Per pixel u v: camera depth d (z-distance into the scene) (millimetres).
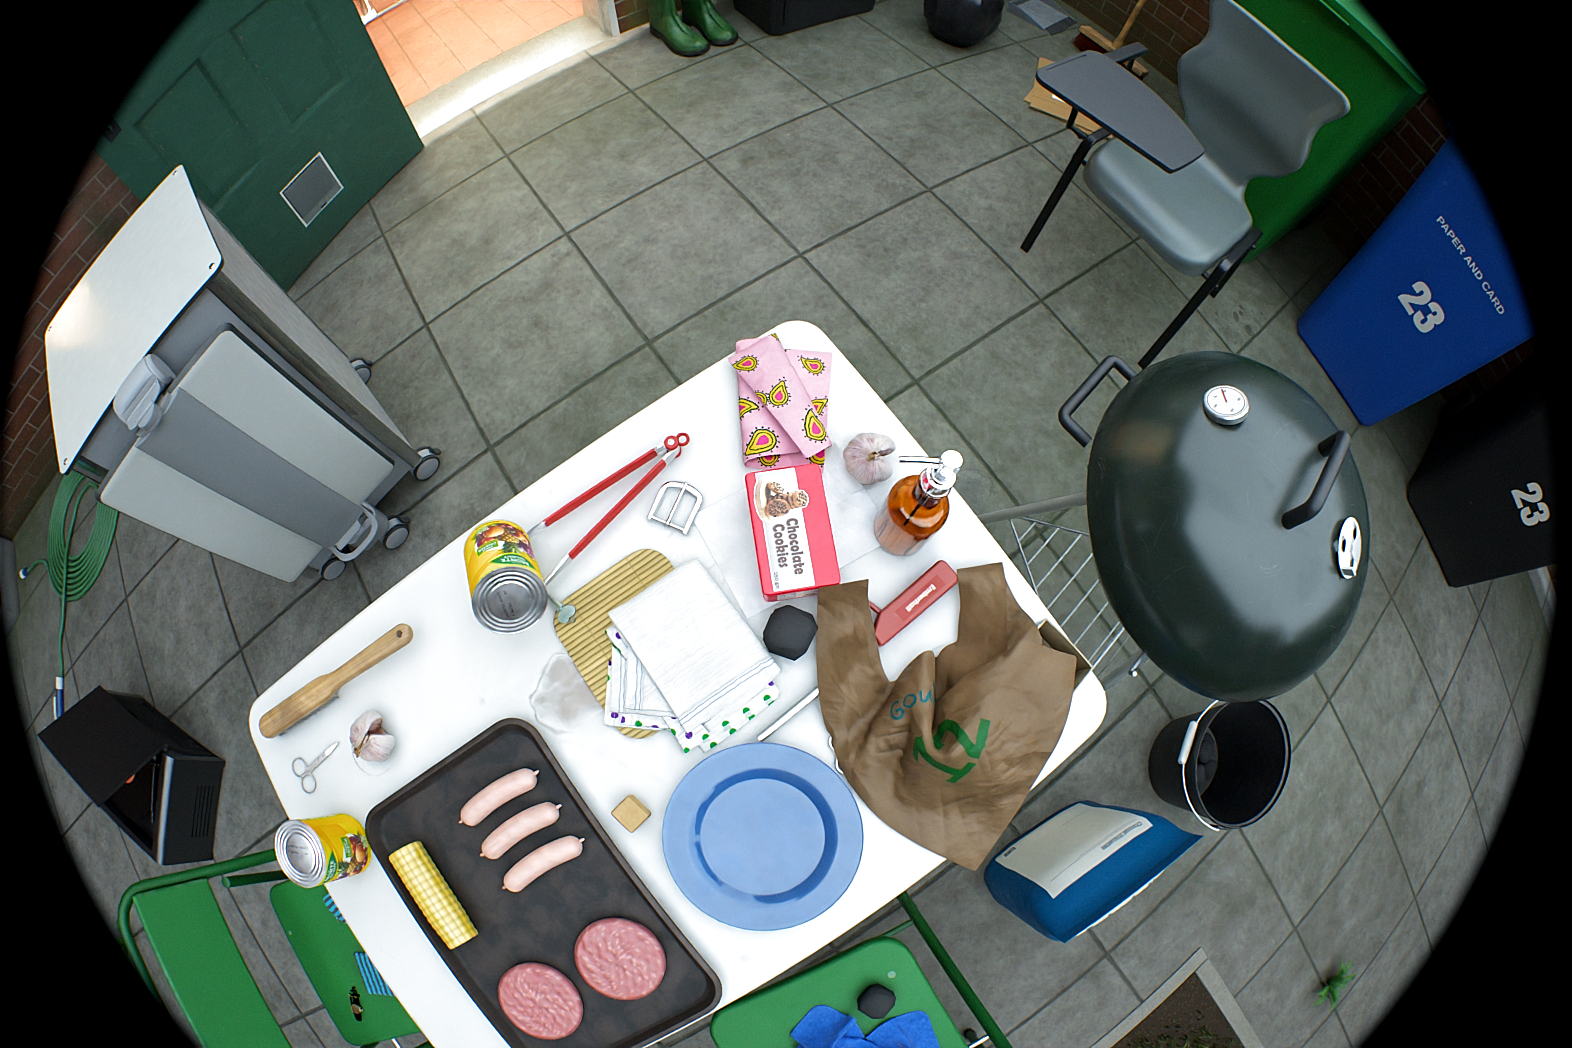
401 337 1633
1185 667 703
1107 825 1083
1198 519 661
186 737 1283
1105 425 797
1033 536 1499
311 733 674
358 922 612
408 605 721
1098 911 915
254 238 1448
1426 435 1614
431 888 594
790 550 692
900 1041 798
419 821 650
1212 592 653
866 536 748
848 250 1703
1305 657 648
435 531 1488
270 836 1264
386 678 697
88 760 923
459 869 638
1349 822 1281
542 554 740
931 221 1738
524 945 616
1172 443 698
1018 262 1707
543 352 1615
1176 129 1050
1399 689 1379
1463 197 843
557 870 643
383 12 2141
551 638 715
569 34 2000
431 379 1597
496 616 631
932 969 1235
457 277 1684
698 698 679
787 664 711
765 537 695
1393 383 1389
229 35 937
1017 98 1915
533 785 654
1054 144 1854
